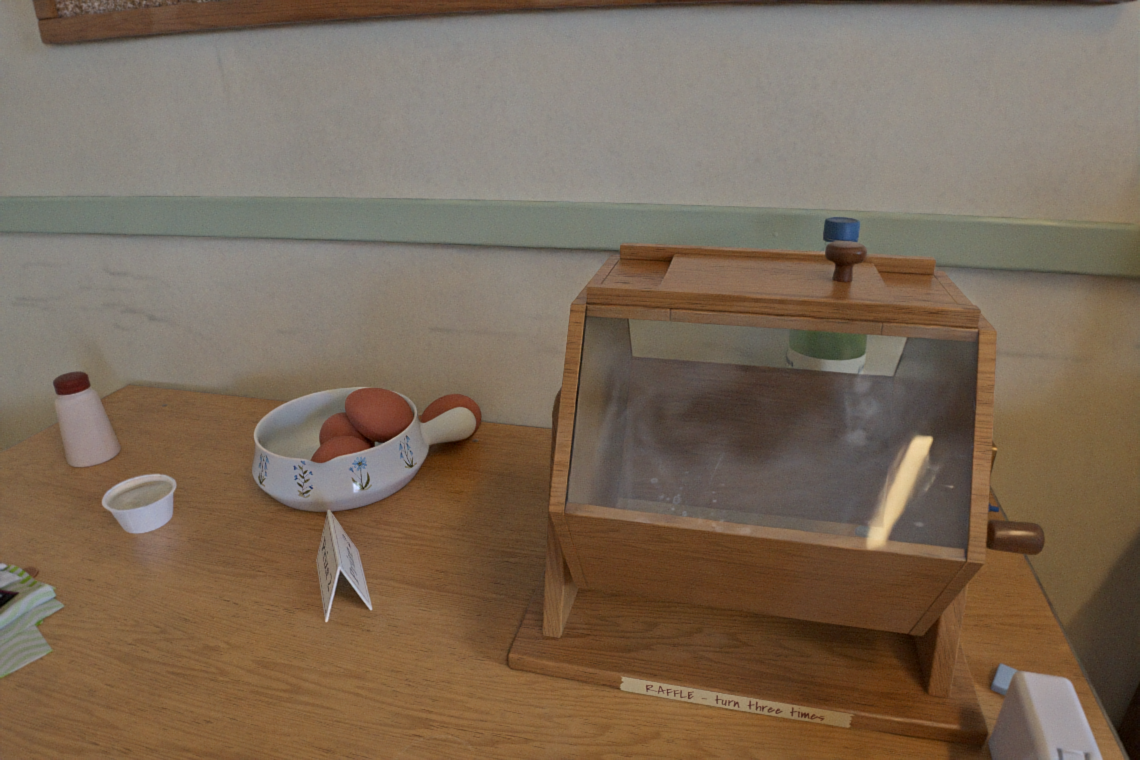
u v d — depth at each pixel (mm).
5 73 946
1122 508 802
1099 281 717
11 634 569
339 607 610
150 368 1091
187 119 905
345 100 843
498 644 568
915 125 705
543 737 486
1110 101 652
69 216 993
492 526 718
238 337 1023
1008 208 713
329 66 831
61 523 728
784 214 755
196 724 495
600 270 522
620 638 550
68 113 946
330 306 962
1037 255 707
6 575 630
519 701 515
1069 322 740
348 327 969
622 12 731
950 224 717
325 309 966
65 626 586
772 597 477
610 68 756
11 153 997
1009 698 436
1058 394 772
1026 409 787
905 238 733
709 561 448
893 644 535
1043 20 641
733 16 708
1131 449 774
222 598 621
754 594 478
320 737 486
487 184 841
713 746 476
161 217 953
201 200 927
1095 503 808
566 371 444
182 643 570
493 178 836
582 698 517
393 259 911
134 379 1109
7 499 771
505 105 799
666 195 795
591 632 557
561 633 552
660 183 791
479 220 842
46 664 546
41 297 1092
